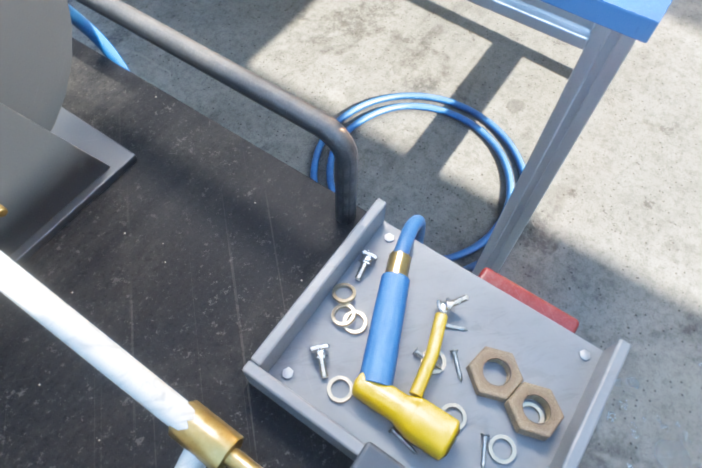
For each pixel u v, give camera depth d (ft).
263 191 2.124
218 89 4.668
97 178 2.096
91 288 1.912
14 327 1.838
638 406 3.402
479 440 1.668
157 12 5.140
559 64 4.875
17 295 1.087
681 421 3.360
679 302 3.753
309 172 4.251
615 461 3.241
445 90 4.699
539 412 1.699
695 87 4.759
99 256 1.974
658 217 4.092
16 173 1.771
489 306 1.886
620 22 1.775
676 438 3.311
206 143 2.237
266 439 1.673
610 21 1.792
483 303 1.891
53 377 1.757
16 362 1.779
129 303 1.886
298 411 1.577
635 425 3.345
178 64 4.808
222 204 2.092
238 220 2.057
